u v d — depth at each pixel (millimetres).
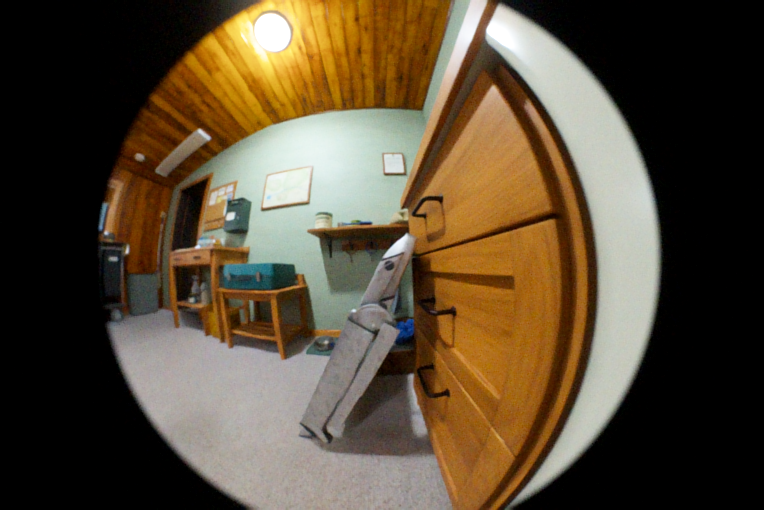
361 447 291
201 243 1150
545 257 76
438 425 239
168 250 1197
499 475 53
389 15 413
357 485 170
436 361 283
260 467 159
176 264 798
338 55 731
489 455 79
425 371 375
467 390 158
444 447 188
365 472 208
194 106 606
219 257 891
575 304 60
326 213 1085
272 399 444
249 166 1303
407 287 1241
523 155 80
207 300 948
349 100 1251
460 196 189
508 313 119
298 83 931
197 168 1291
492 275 139
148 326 583
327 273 1237
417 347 455
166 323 779
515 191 97
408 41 624
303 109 1264
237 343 855
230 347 758
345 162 1316
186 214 1401
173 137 698
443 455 181
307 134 1341
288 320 1198
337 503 117
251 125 1219
